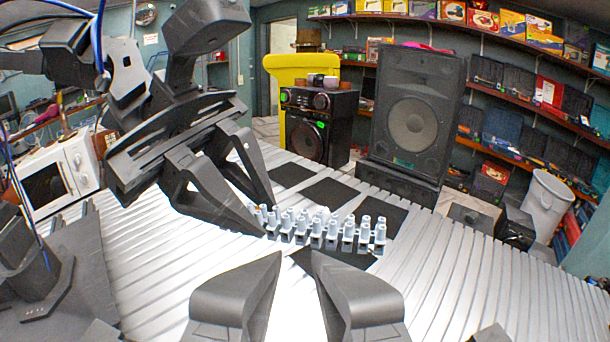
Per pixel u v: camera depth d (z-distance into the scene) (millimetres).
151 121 118
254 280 81
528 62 1318
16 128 1094
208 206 160
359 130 3294
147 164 118
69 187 544
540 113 1229
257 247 437
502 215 957
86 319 173
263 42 3974
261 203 196
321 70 1896
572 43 677
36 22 828
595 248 460
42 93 1334
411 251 437
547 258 683
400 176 1048
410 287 356
